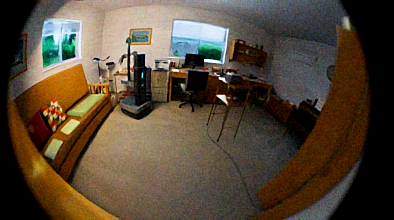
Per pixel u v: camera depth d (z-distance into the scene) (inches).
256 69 127.70
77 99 53.43
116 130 64.25
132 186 35.78
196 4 80.94
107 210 21.57
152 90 100.46
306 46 65.13
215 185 41.86
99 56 92.65
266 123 92.42
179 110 97.75
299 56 77.70
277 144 66.52
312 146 17.70
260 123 91.74
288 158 52.78
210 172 48.44
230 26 101.63
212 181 43.82
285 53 98.50
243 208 29.89
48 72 29.94
